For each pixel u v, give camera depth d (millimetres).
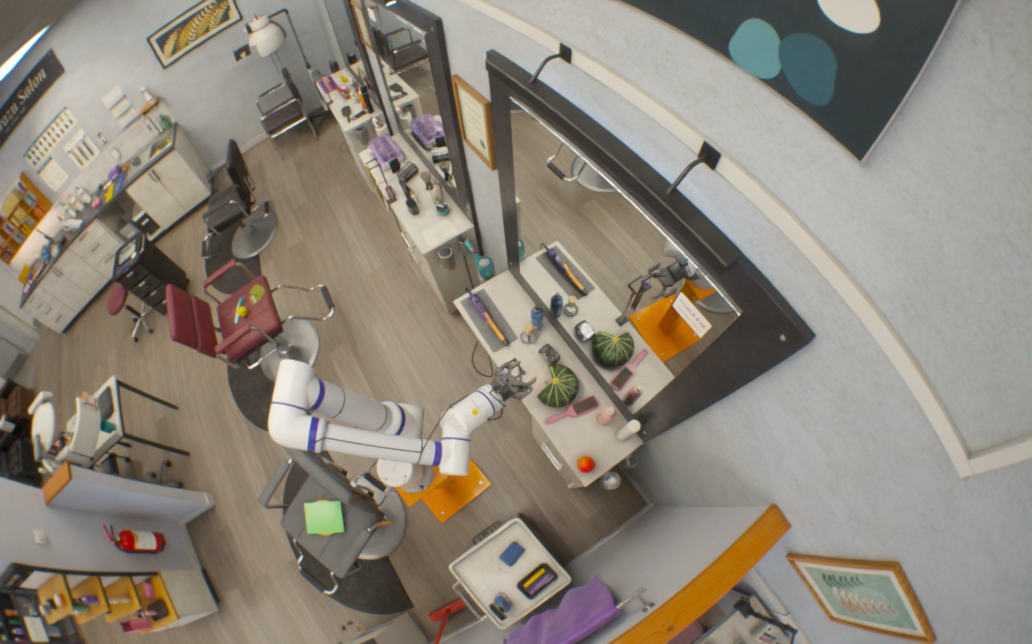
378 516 1841
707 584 902
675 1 450
